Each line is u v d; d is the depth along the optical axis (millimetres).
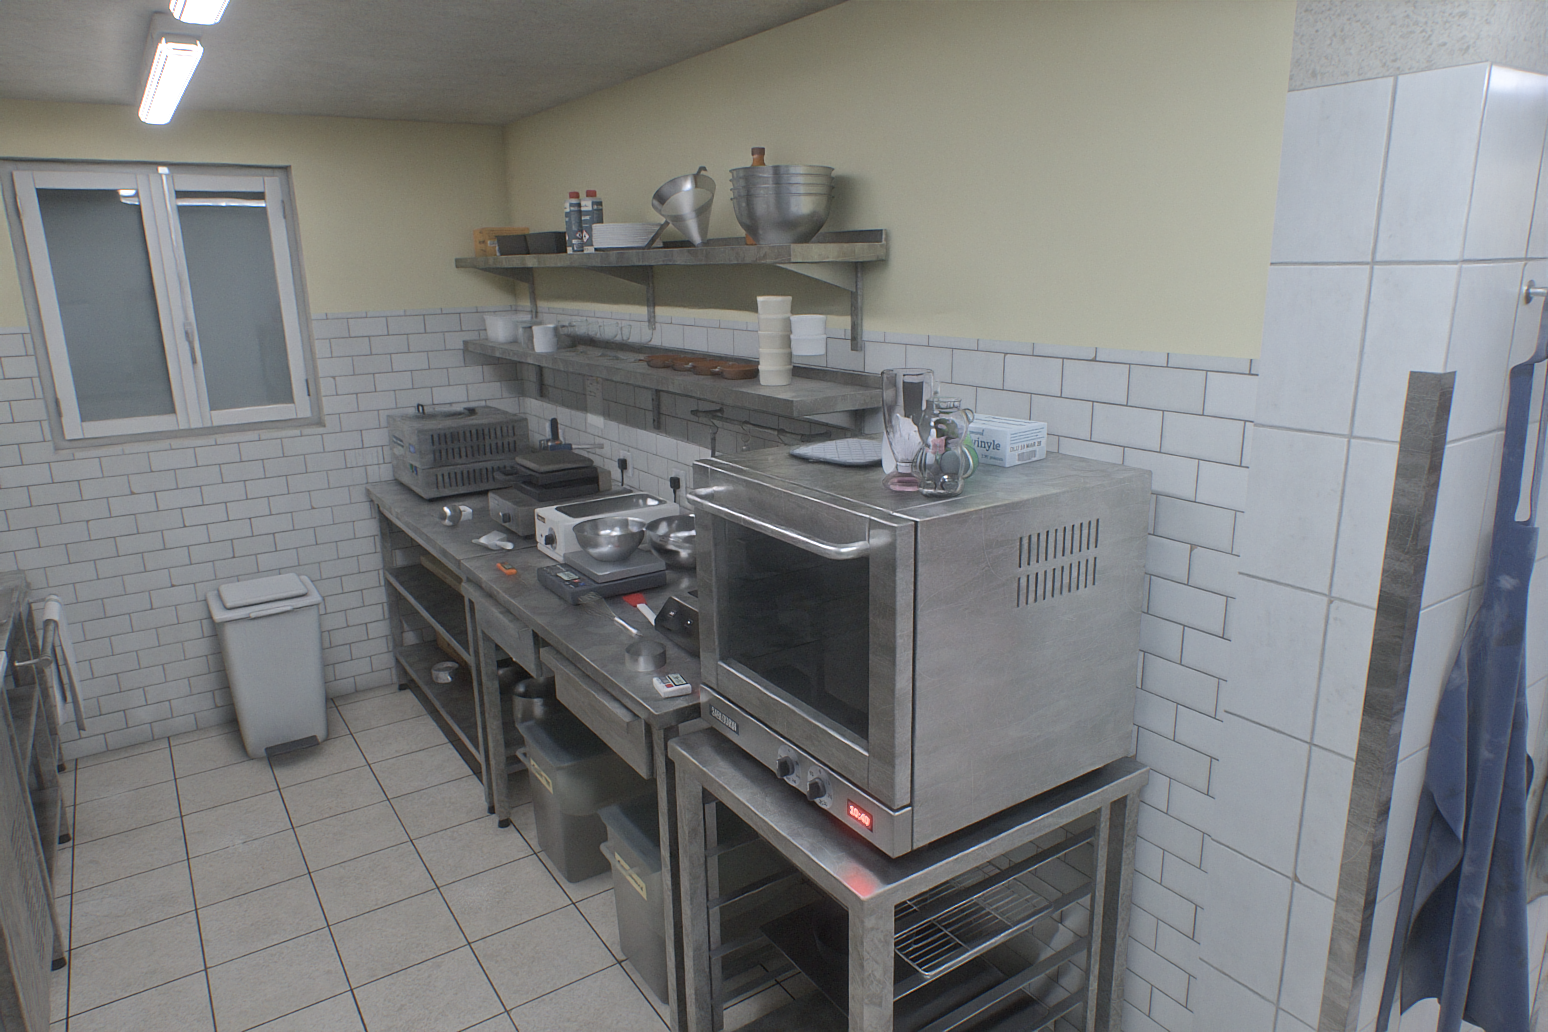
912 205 2163
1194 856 1810
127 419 3662
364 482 4104
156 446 3670
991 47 1914
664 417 3303
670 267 3111
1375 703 1493
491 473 3841
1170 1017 1913
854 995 1541
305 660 3700
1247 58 1507
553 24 2393
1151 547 1785
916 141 2122
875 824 1527
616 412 3616
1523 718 1557
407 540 4249
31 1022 1798
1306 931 1647
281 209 3801
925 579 1423
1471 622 1538
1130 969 1979
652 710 1981
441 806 3342
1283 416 1545
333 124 3783
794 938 2114
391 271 4001
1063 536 1582
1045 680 1622
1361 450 1456
